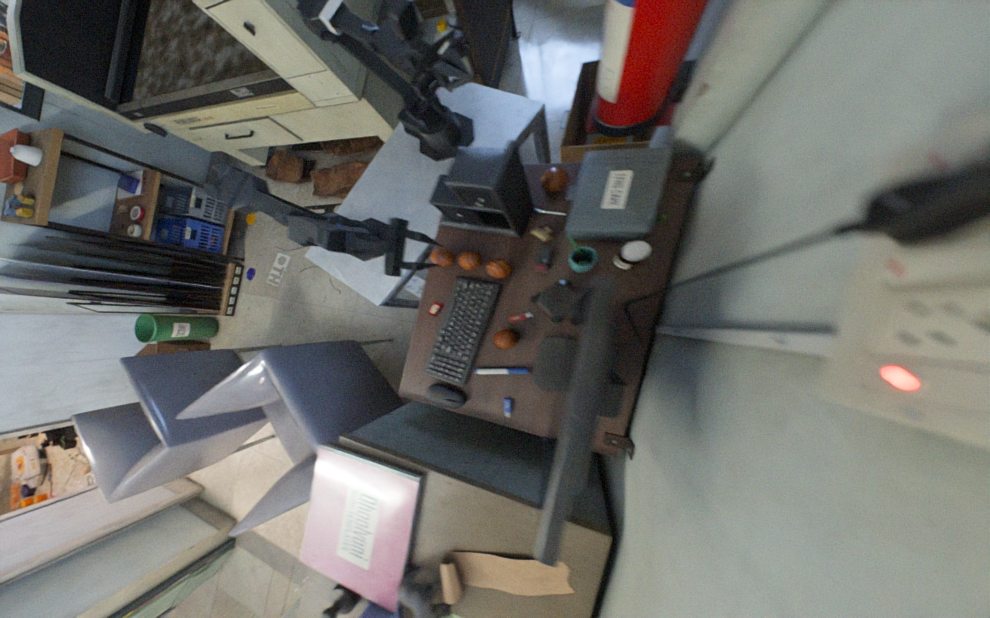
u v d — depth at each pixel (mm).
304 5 569
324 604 620
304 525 1779
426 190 875
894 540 128
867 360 126
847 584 141
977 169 91
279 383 889
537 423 590
